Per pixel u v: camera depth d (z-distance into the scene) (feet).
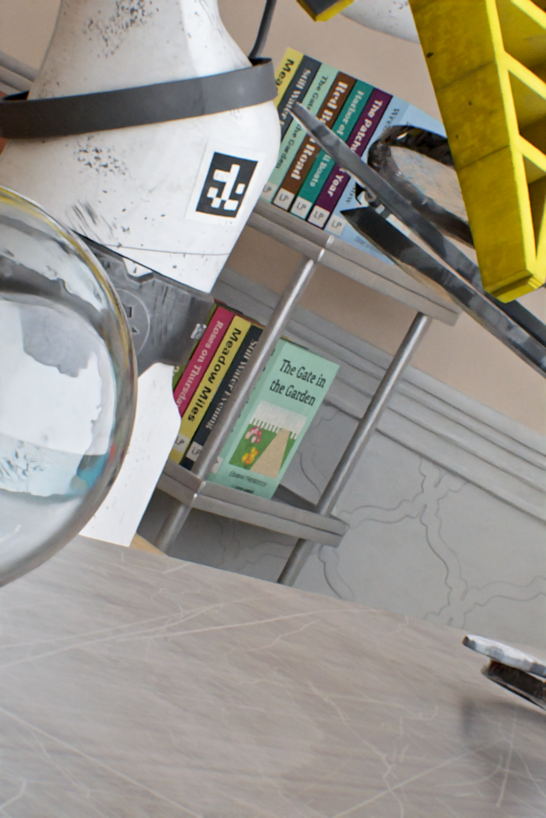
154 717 1.287
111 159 3.367
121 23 3.362
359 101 11.305
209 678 1.456
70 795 1.063
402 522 12.291
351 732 1.510
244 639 1.639
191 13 3.345
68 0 3.442
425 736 1.621
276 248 13.003
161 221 3.391
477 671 2.028
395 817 1.339
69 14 3.433
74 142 3.382
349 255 11.033
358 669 1.748
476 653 2.130
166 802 1.131
